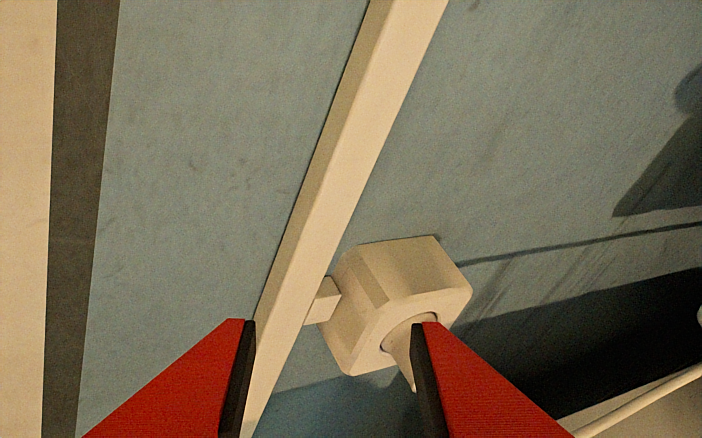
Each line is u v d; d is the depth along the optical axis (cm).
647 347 88.8
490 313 52.3
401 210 35.2
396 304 33.3
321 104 26.6
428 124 30.8
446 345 11.4
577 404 94.6
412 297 34.0
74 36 19.7
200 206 27.6
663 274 67.1
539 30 29.6
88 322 29.7
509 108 33.0
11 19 18.4
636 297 68.6
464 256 42.7
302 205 29.6
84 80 20.9
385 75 24.8
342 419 54.0
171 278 30.2
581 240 50.1
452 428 9.2
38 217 24.0
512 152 36.2
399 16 23.0
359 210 33.3
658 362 100.2
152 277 29.5
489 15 27.4
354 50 24.9
